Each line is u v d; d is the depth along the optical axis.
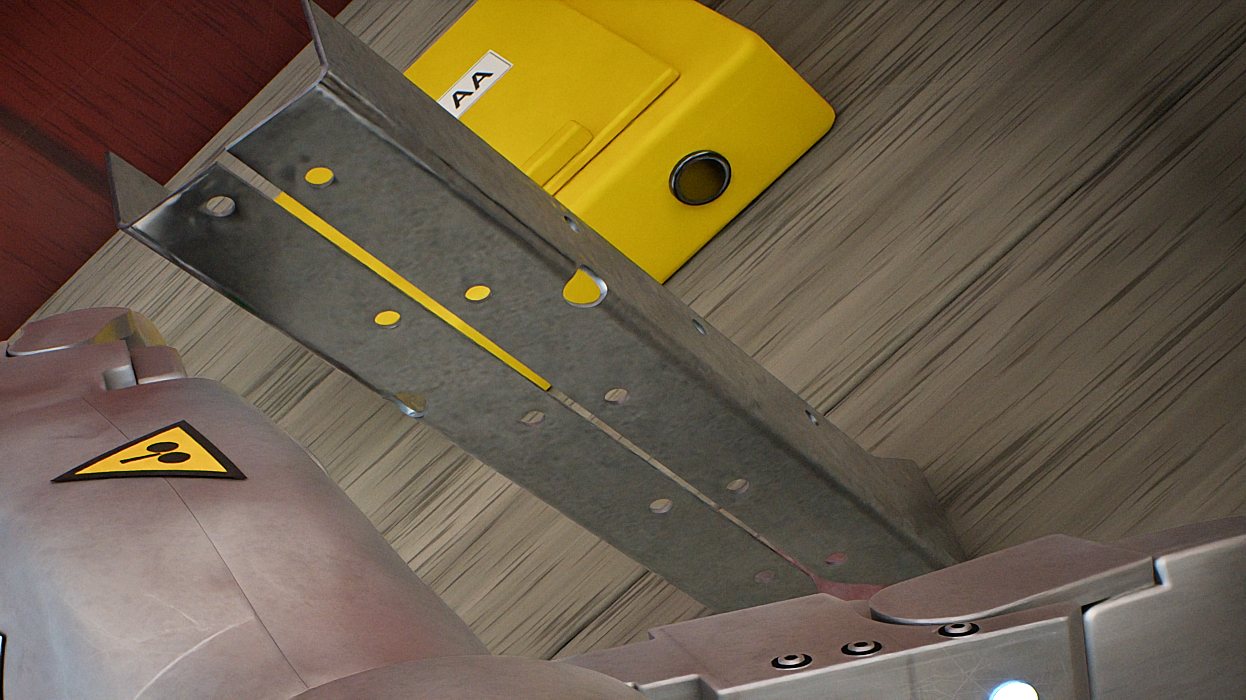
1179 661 0.222
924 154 0.393
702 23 0.403
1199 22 0.368
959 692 0.206
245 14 0.560
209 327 0.511
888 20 0.417
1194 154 0.355
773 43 0.435
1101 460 0.336
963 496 0.349
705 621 0.220
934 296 0.374
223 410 0.222
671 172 0.402
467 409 0.282
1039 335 0.356
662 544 0.311
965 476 0.351
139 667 0.186
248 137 0.242
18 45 0.542
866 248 0.390
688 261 0.418
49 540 0.198
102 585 0.192
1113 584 0.217
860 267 0.389
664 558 0.314
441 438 0.438
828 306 0.389
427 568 0.421
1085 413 0.342
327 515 0.202
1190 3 0.372
